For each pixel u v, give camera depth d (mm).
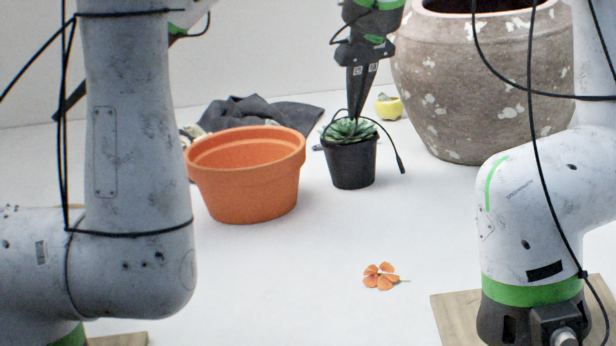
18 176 2178
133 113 1252
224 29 2461
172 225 1293
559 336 1432
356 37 1873
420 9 2065
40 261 1292
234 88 2518
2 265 1301
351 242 1846
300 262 1788
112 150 1253
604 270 1723
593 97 1484
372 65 1938
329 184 2070
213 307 1665
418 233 1867
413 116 2111
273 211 1929
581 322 1448
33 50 2392
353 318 1621
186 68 2478
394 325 1598
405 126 2330
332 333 1584
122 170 1255
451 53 1983
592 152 1470
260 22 2471
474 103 2007
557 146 1461
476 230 1868
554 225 1429
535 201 1411
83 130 2404
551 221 1425
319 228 1900
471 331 1549
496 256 1456
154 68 1260
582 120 1543
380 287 1693
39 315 1334
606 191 1471
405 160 2160
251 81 2520
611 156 1481
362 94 1974
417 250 1810
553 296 1469
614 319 1563
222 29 2460
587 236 1831
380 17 1822
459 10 2276
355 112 2004
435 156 2168
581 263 1495
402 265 1765
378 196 2011
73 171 2188
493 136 2054
